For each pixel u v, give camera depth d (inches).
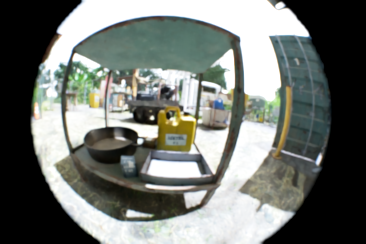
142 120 75.89
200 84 23.83
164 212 9.13
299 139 14.94
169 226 5.91
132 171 9.82
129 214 6.31
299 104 16.41
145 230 3.89
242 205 8.53
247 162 25.88
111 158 10.49
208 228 5.13
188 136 19.59
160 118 17.75
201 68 20.09
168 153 16.09
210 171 11.48
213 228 4.90
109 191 9.46
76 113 58.98
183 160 16.59
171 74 132.94
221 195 13.43
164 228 5.30
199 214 8.90
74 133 22.57
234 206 9.10
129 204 8.71
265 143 42.31
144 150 18.83
